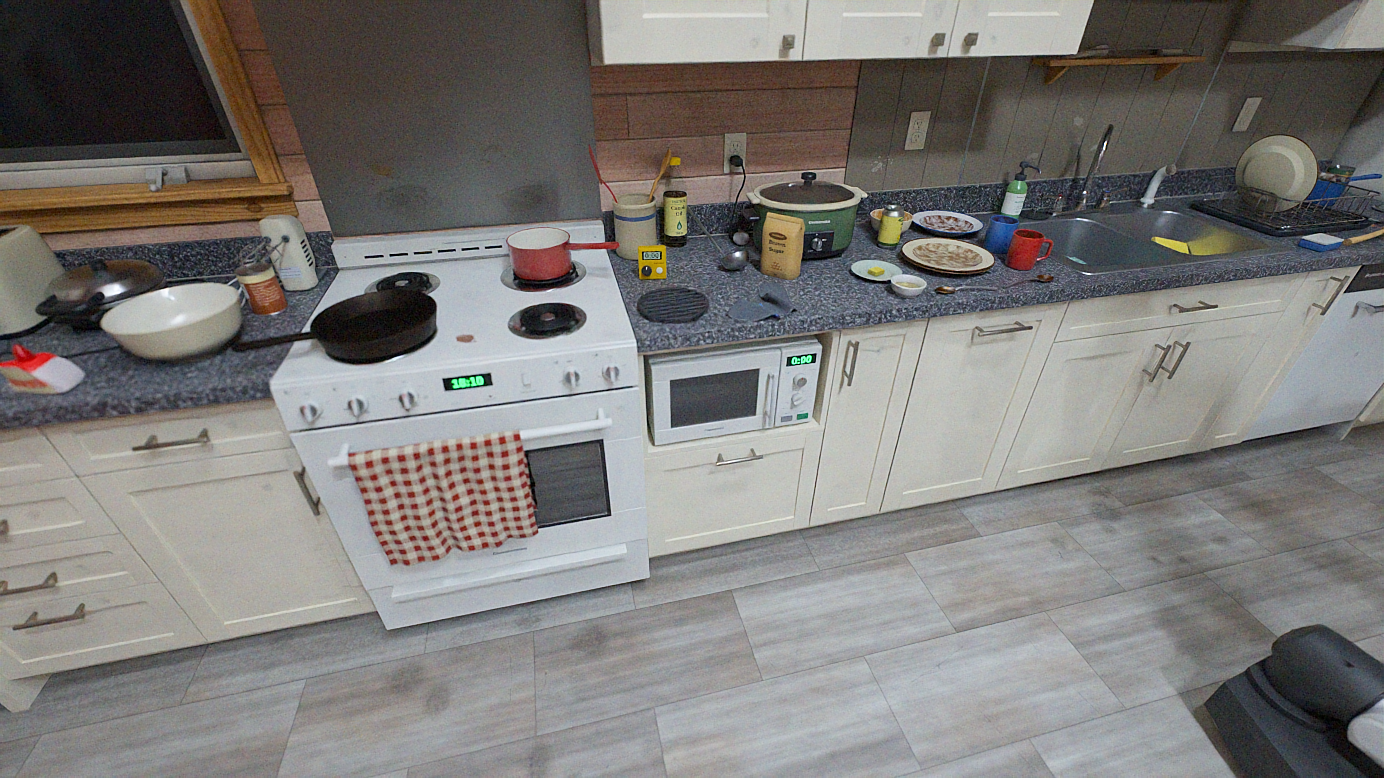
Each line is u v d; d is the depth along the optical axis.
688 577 1.908
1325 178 2.276
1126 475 2.318
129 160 1.527
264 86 1.450
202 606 1.529
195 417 1.258
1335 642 1.342
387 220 1.680
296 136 1.522
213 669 1.644
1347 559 1.983
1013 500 2.202
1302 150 1.895
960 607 1.821
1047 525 2.101
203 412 1.248
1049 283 1.629
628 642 1.719
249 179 1.585
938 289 1.579
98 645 1.527
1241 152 2.282
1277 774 1.327
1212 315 1.864
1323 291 1.944
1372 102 2.273
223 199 1.547
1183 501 2.202
